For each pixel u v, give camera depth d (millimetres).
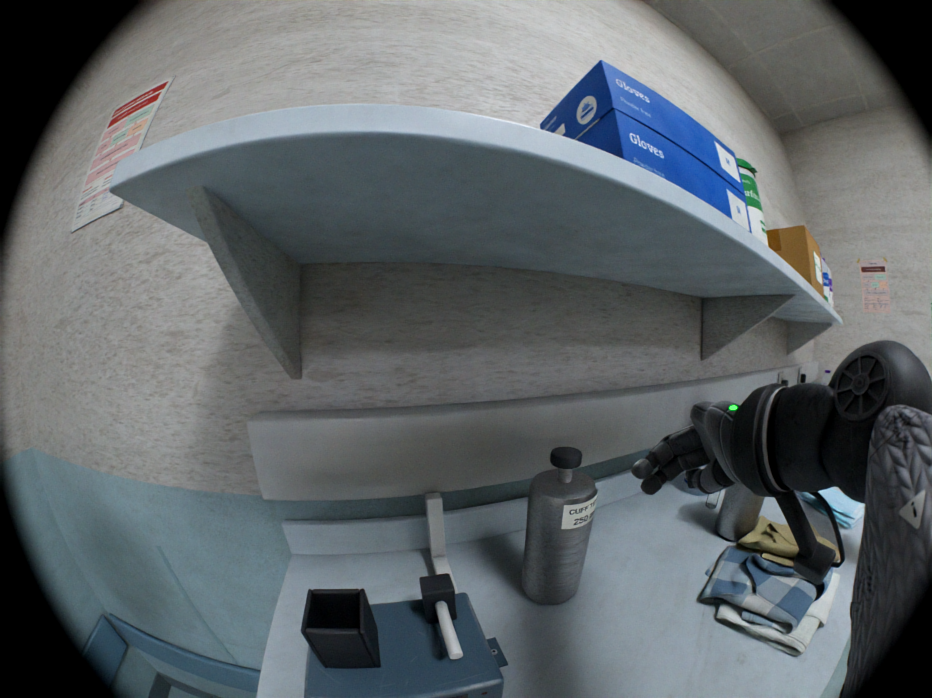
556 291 442
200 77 188
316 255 293
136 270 224
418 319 382
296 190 141
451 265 388
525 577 301
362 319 359
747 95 751
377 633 188
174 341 267
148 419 253
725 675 114
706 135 205
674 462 230
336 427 314
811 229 964
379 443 332
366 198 171
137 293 231
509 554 390
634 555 355
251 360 314
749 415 116
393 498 393
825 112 472
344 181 143
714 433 148
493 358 420
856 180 515
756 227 274
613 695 143
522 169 143
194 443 287
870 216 507
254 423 280
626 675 164
